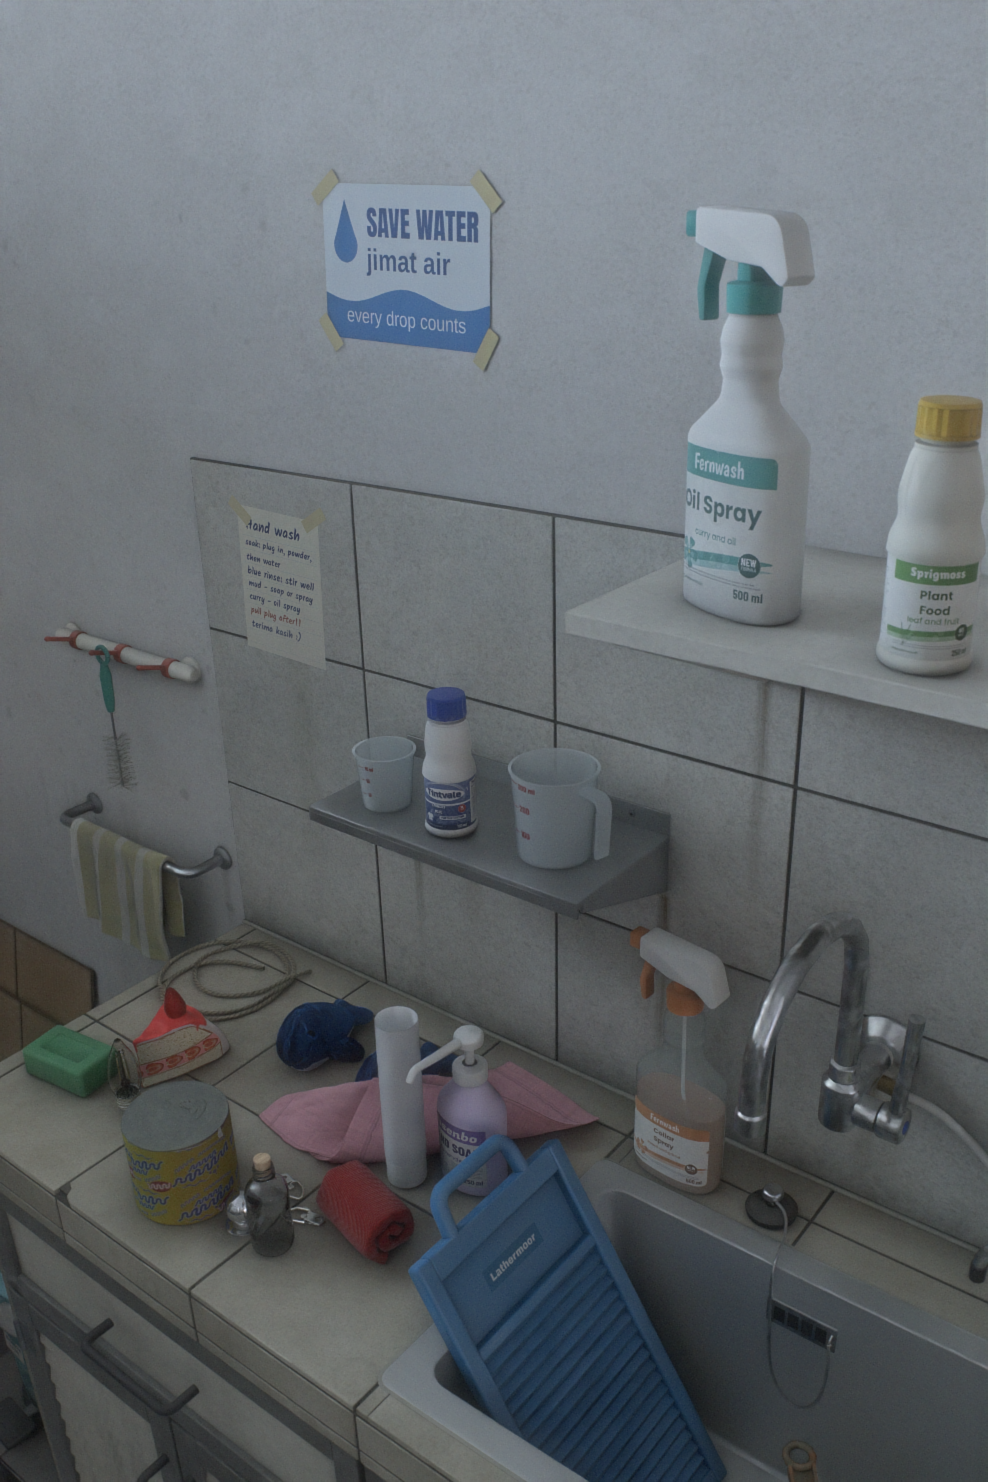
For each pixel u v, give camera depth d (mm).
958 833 1014
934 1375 1056
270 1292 1117
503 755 1291
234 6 1186
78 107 1365
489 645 1253
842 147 894
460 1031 1177
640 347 1049
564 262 1065
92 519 1603
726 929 1191
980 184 847
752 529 813
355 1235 1130
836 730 1049
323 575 1364
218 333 1349
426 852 1183
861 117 879
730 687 1099
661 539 1091
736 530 821
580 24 982
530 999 1391
